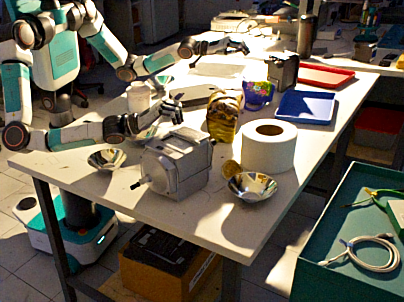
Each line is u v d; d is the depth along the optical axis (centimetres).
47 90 158.2
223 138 132.8
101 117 163.2
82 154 138.6
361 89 157.5
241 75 185.5
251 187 109.2
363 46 184.8
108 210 205.1
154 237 155.4
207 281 163.3
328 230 95.9
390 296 76.2
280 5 304.3
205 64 200.9
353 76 166.8
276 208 102.5
